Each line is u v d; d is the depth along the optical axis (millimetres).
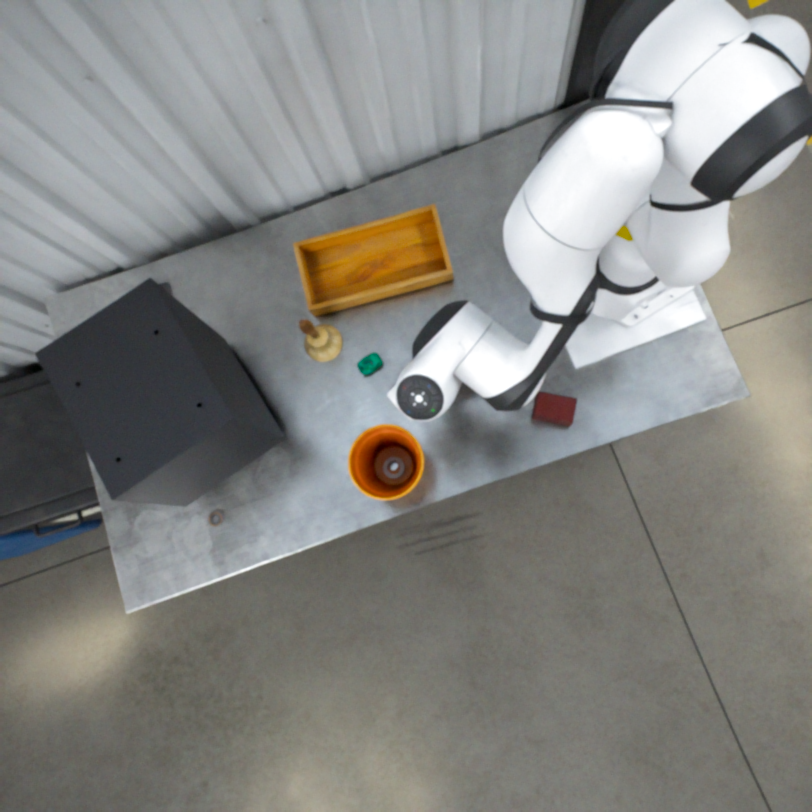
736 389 1225
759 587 2011
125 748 2115
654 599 2032
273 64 1008
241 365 1323
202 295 1353
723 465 2073
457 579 2094
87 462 1603
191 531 1281
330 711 2072
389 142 1283
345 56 1041
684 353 1244
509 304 1290
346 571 2131
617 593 2044
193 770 2086
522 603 2065
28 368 1760
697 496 2066
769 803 1932
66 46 885
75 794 2110
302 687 2091
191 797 2075
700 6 574
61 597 2207
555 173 610
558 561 2074
